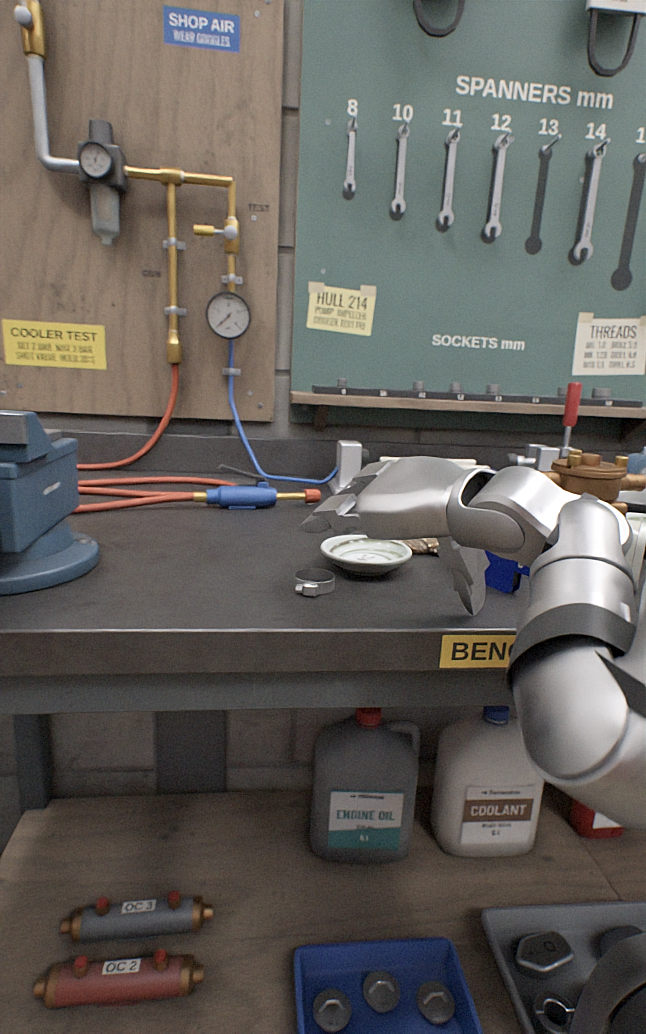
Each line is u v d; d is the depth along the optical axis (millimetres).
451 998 849
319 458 1126
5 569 513
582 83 1031
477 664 496
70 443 614
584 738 266
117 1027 819
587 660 290
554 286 1112
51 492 562
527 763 1088
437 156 1034
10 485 477
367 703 523
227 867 1079
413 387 1074
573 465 716
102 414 1083
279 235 1057
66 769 1284
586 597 320
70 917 935
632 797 254
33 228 996
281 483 1048
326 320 1082
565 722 275
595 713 268
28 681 483
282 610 505
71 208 994
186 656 466
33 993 858
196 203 1012
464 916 1007
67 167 949
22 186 979
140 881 1042
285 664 477
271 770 1336
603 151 1039
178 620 476
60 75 947
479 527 402
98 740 1270
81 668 459
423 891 1051
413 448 1141
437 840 1155
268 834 1158
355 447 971
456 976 877
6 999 849
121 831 1149
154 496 819
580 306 1126
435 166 1038
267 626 473
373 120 1009
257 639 469
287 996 867
